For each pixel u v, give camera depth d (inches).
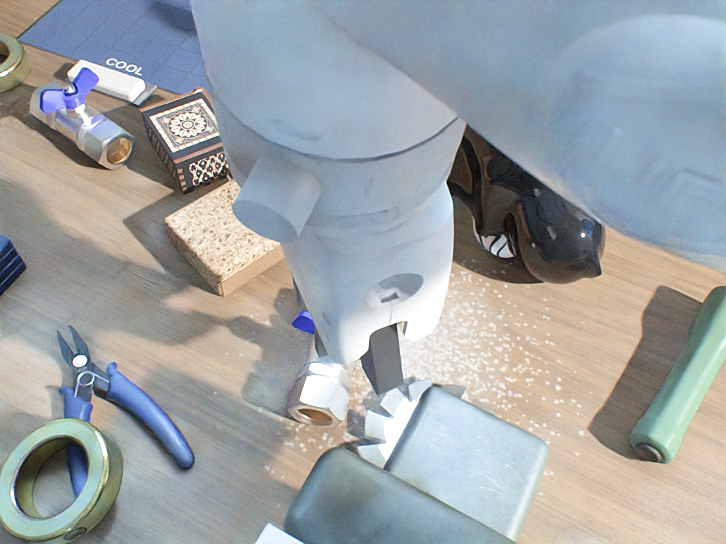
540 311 18.87
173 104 20.99
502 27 3.81
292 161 7.01
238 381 17.28
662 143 3.52
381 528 9.70
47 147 21.53
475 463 11.58
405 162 7.15
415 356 17.87
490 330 18.45
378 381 11.32
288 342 17.97
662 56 3.23
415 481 11.36
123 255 19.33
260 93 6.26
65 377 17.16
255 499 15.65
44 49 24.01
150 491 15.66
